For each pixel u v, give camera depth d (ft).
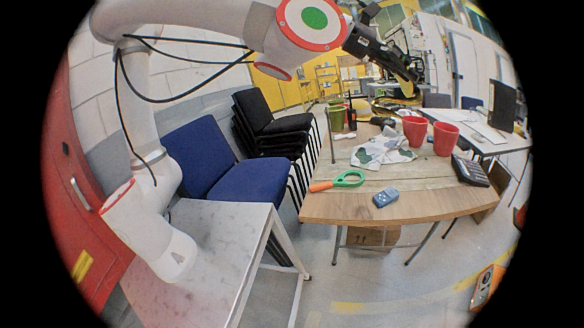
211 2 0.244
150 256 0.512
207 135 2.500
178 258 0.682
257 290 2.207
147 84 0.663
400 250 2.077
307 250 2.891
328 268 2.374
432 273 1.237
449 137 0.815
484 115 1.167
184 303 0.453
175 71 2.098
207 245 0.897
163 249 0.601
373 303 1.401
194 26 0.336
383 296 1.435
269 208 1.144
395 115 0.752
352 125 2.049
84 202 0.362
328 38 0.363
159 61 1.685
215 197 1.967
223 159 2.752
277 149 3.701
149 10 0.169
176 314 0.361
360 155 1.399
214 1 0.244
